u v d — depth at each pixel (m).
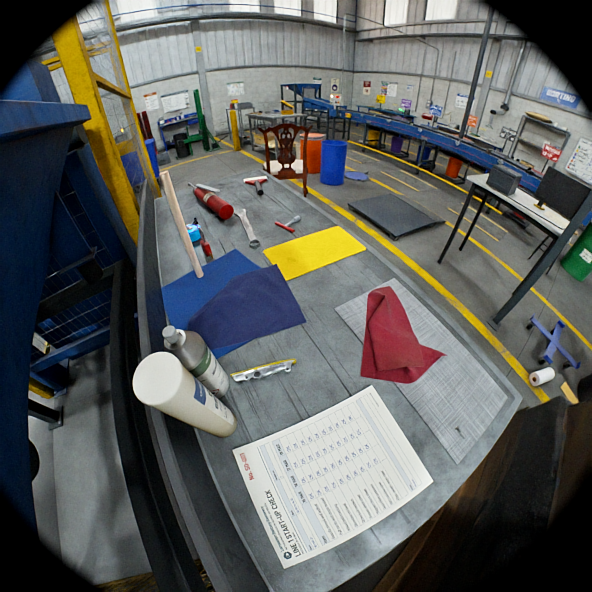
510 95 3.074
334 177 3.065
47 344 1.280
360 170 3.678
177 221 0.473
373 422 0.351
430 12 3.249
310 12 4.521
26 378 0.314
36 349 1.025
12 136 0.148
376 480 0.284
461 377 0.390
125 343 0.516
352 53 6.226
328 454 0.320
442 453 0.300
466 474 0.265
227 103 6.175
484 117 4.009
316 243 0.692
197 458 0.291
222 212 0.788
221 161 4.319
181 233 0.499
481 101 3.792
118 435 0.360
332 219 0.794
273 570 0.197
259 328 0.496
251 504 0.271
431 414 0.350
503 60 2.692
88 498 0.736
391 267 0.620
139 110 4.968
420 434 0.330
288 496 0.277
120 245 0.870
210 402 0.252
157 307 0.479
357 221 2.451
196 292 0.575
